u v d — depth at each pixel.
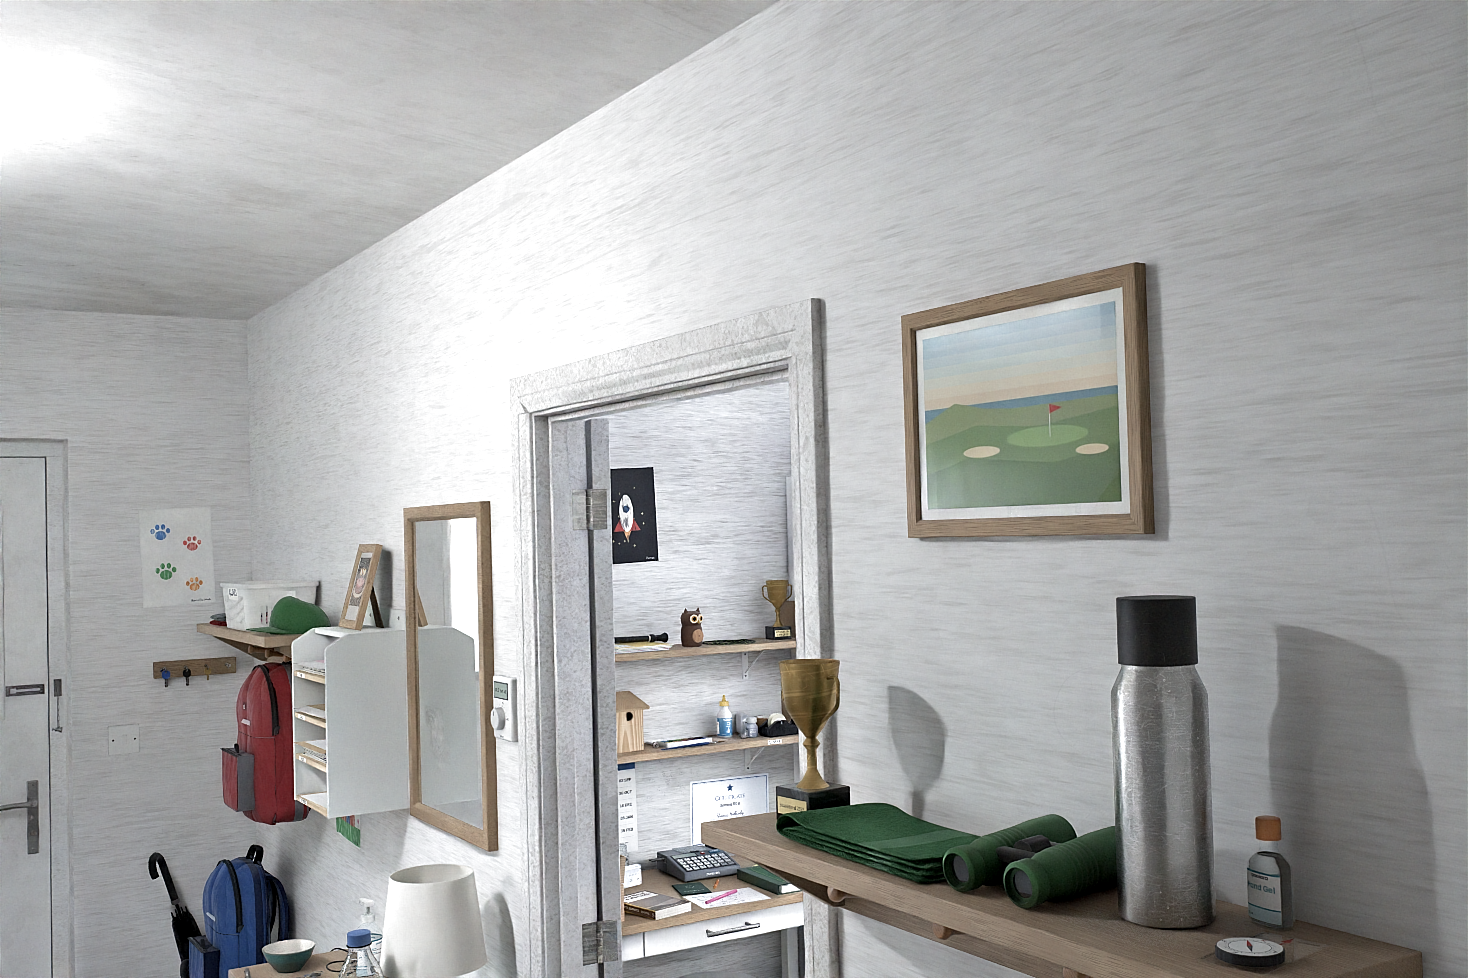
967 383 1.583
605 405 2.432
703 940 3.970
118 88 2.207
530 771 2.616
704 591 4.606
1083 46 1.442
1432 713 1.130
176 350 4.405
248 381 4.512
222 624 4.009
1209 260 1.311
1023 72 1.516
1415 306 1.139
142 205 2.965
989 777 1.572
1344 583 1.195
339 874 3.705
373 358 3.425
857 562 1.776
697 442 4.613
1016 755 1.535
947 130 1.622
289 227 3.206
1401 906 1.154
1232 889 1.296
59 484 4.311
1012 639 1.539
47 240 3.277
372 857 3.466
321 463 3.815
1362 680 1.182
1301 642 1.231
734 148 2.015
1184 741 1.216
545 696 2.611
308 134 2.480
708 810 4.584
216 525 4.448
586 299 2.426
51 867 4.268
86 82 2.175
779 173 1.917
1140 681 1.231
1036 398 1.491
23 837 4.228
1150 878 1.218
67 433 4.237
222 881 3.978
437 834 3.075
